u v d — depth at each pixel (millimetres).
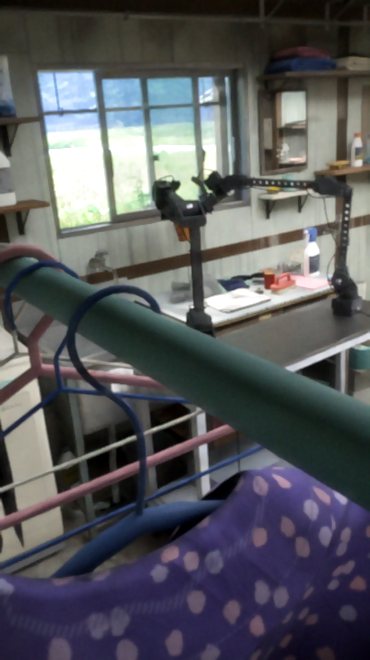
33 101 2305
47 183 2418
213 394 199
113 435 2599
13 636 269
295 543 346
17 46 2221
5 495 752
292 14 2905
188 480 473
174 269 2885
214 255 3003
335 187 2299
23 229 2382
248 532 337
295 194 3054
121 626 288
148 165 2744
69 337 269
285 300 2607
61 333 2497
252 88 2881
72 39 2330
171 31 2563
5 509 770
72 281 318
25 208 2199
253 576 329
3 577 286
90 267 2616
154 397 432
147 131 2692
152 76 2597
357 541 398
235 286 2773
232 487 389
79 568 301
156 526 323
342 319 2414
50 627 277
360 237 3617
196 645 303
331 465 156
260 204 3095
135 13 2432
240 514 339
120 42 2445
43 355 470
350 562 399
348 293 2428
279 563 338
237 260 3101
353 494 153
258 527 340
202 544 322
